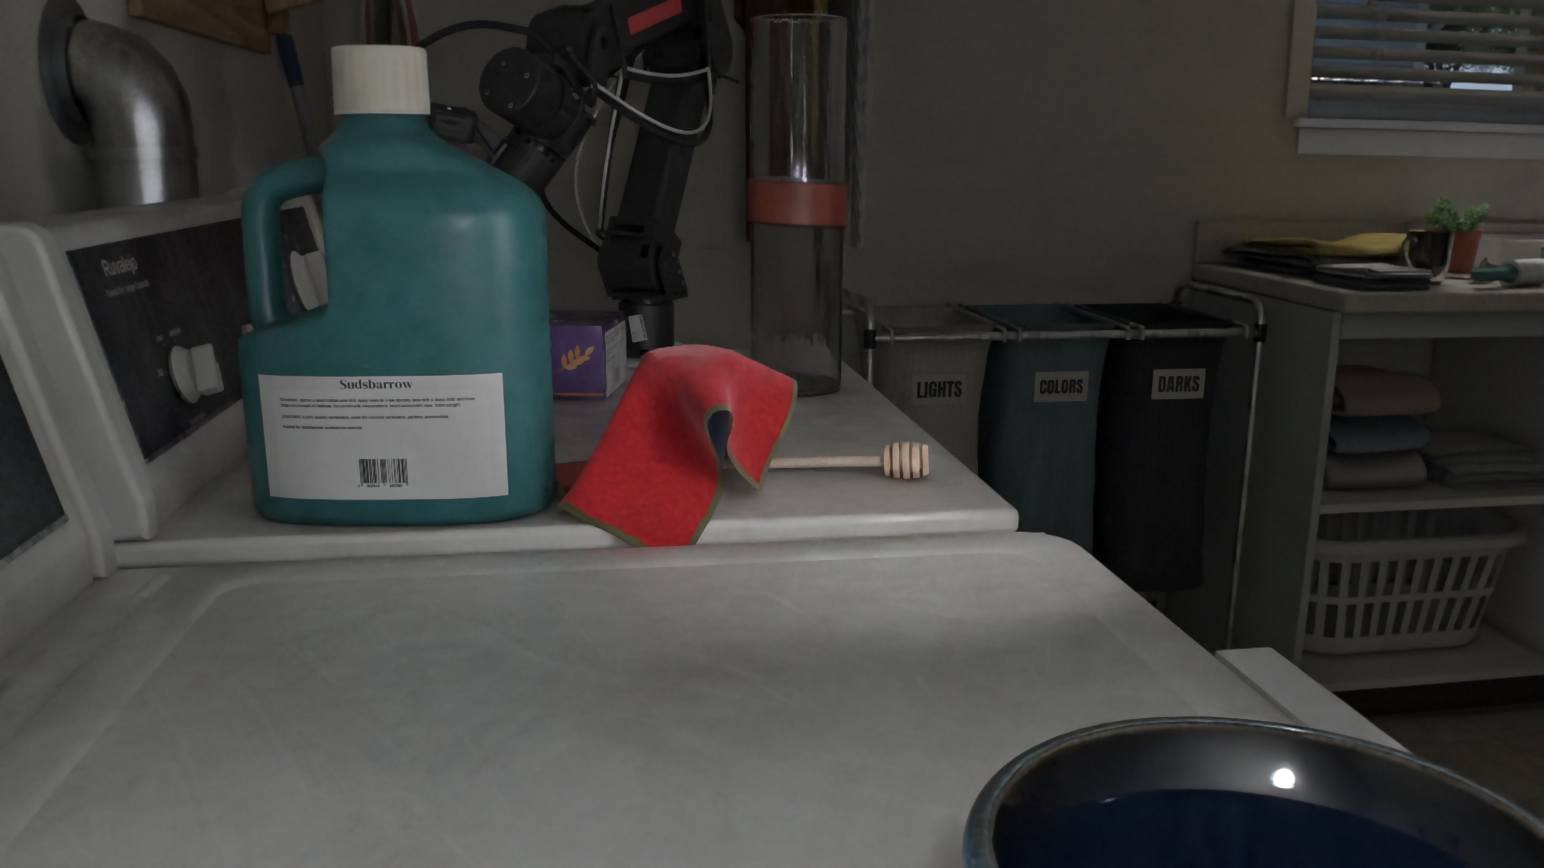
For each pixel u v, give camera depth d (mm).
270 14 1853
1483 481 2398
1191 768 226
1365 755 217
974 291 2637
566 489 815
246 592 583
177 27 1461
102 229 769
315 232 1314
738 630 541
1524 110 2808
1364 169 2696
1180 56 2575
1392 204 2726
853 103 2053
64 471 635
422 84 726
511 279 726
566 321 1141
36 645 563
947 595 584
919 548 647
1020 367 2317
